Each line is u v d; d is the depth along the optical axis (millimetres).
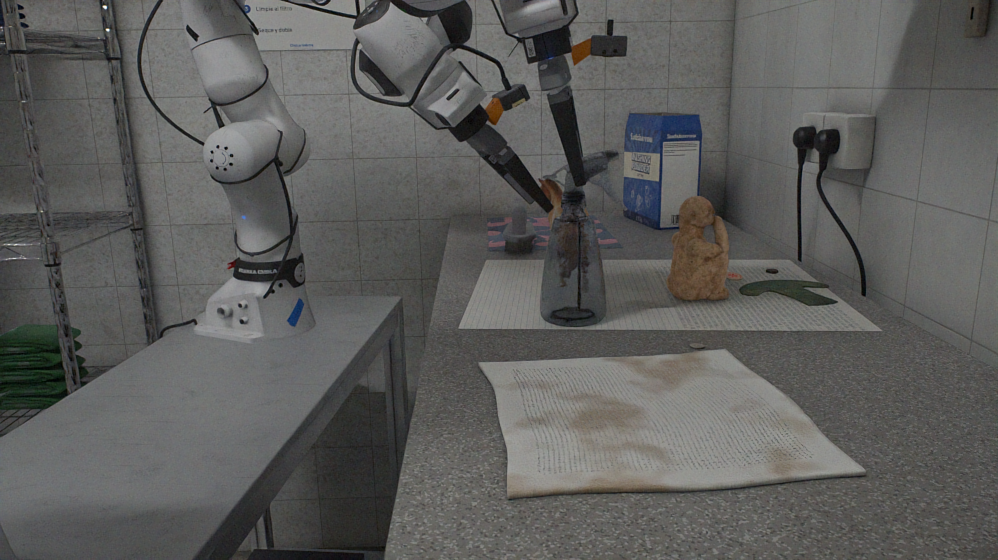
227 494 846
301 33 1714
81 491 858
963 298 936
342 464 1987
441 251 1854
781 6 1472
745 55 1677
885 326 950
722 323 971
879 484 580
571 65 1754
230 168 1240
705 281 1055
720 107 1789
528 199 1180
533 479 587
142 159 1775
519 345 905
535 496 571
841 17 1231
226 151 1231
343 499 2012
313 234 1833
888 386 765
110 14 1668
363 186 1808
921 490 571
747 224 1691
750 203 1669
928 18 994
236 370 1220
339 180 1802
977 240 907
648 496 569
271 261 1358
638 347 890
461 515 549
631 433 664
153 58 1720
